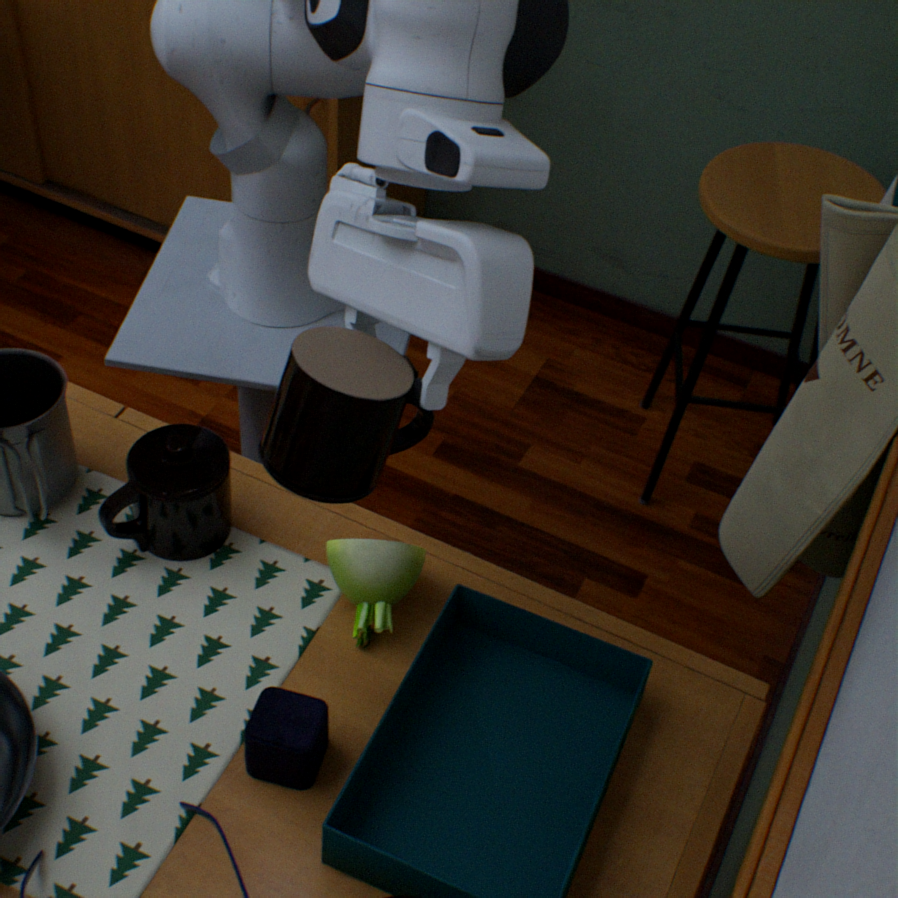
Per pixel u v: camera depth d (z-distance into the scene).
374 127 0.797
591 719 1.034
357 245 0.871
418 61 0.776
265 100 1.408
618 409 2.635
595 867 0.949
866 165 2.372
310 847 0.944
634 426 2.603
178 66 1.352
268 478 1.198
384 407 0.819
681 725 1.040
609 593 2.293
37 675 1.029
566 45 2.496
